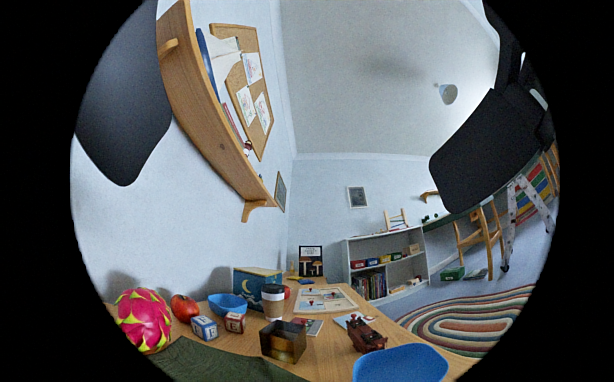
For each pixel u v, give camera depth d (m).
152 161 0.139
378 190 1.966
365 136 1.962
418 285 0.864
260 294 0.258
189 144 0.263
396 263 1.312
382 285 0.985
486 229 0.381
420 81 1.034
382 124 1.736
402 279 1.167
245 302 0.218
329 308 0.276
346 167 2.221
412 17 0.361
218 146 0.306
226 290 0.322
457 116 1.275
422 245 1.171
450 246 1.279
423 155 2.289
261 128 0.827
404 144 2.061
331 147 2.185
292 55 0.960
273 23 0.598
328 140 2.049
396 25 0.529
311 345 0.106
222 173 0.420
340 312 0.247
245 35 0.358
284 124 1.602
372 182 2.050
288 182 1.885
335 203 1.862
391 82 1.157
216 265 0.323
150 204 0.129
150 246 0.101
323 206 1.839
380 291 0.946
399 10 0.350
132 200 0.079
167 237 0.161
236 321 0.120
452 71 0.699
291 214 1.774
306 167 2.224
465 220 1.470
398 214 1.724
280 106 1.346
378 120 1.681
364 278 1.082
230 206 0.490
